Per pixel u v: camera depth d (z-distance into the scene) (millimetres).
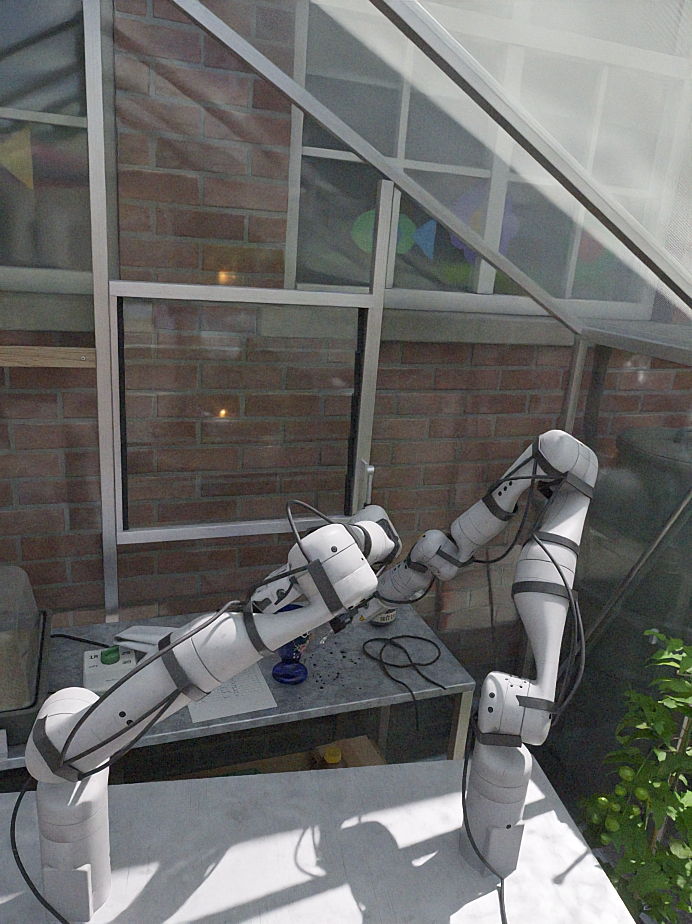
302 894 1050
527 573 1109
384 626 1708
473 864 1116
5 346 1396
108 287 1439
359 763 1869
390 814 1211
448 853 1142
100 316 1450
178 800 1204
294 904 1033
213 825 1159
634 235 1138
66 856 946
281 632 880
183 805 1195
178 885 1048
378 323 1667
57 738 876
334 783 1270
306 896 1047
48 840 942
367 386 1687
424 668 1550
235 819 1175
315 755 1920
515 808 1075
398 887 1074
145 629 1480
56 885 960
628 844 1332
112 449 1544
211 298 1496
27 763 883
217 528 1668
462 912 1041
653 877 1302
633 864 1345
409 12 912
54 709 914
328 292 1587
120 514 1576
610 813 1375
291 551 894
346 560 879
